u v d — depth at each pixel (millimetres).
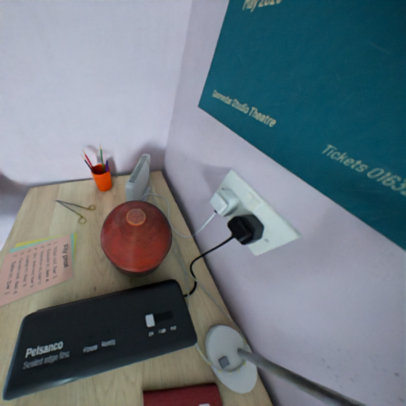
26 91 368
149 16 310
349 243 139
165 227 305
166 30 331
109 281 359
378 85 110
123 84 395
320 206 156
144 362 269
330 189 144
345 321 150
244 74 214
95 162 579
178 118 446
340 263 147
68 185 597
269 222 205
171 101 454
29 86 361
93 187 588
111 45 333
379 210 119
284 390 231
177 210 506
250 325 282
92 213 500
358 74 118
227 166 278
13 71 335
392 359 125
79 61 344
